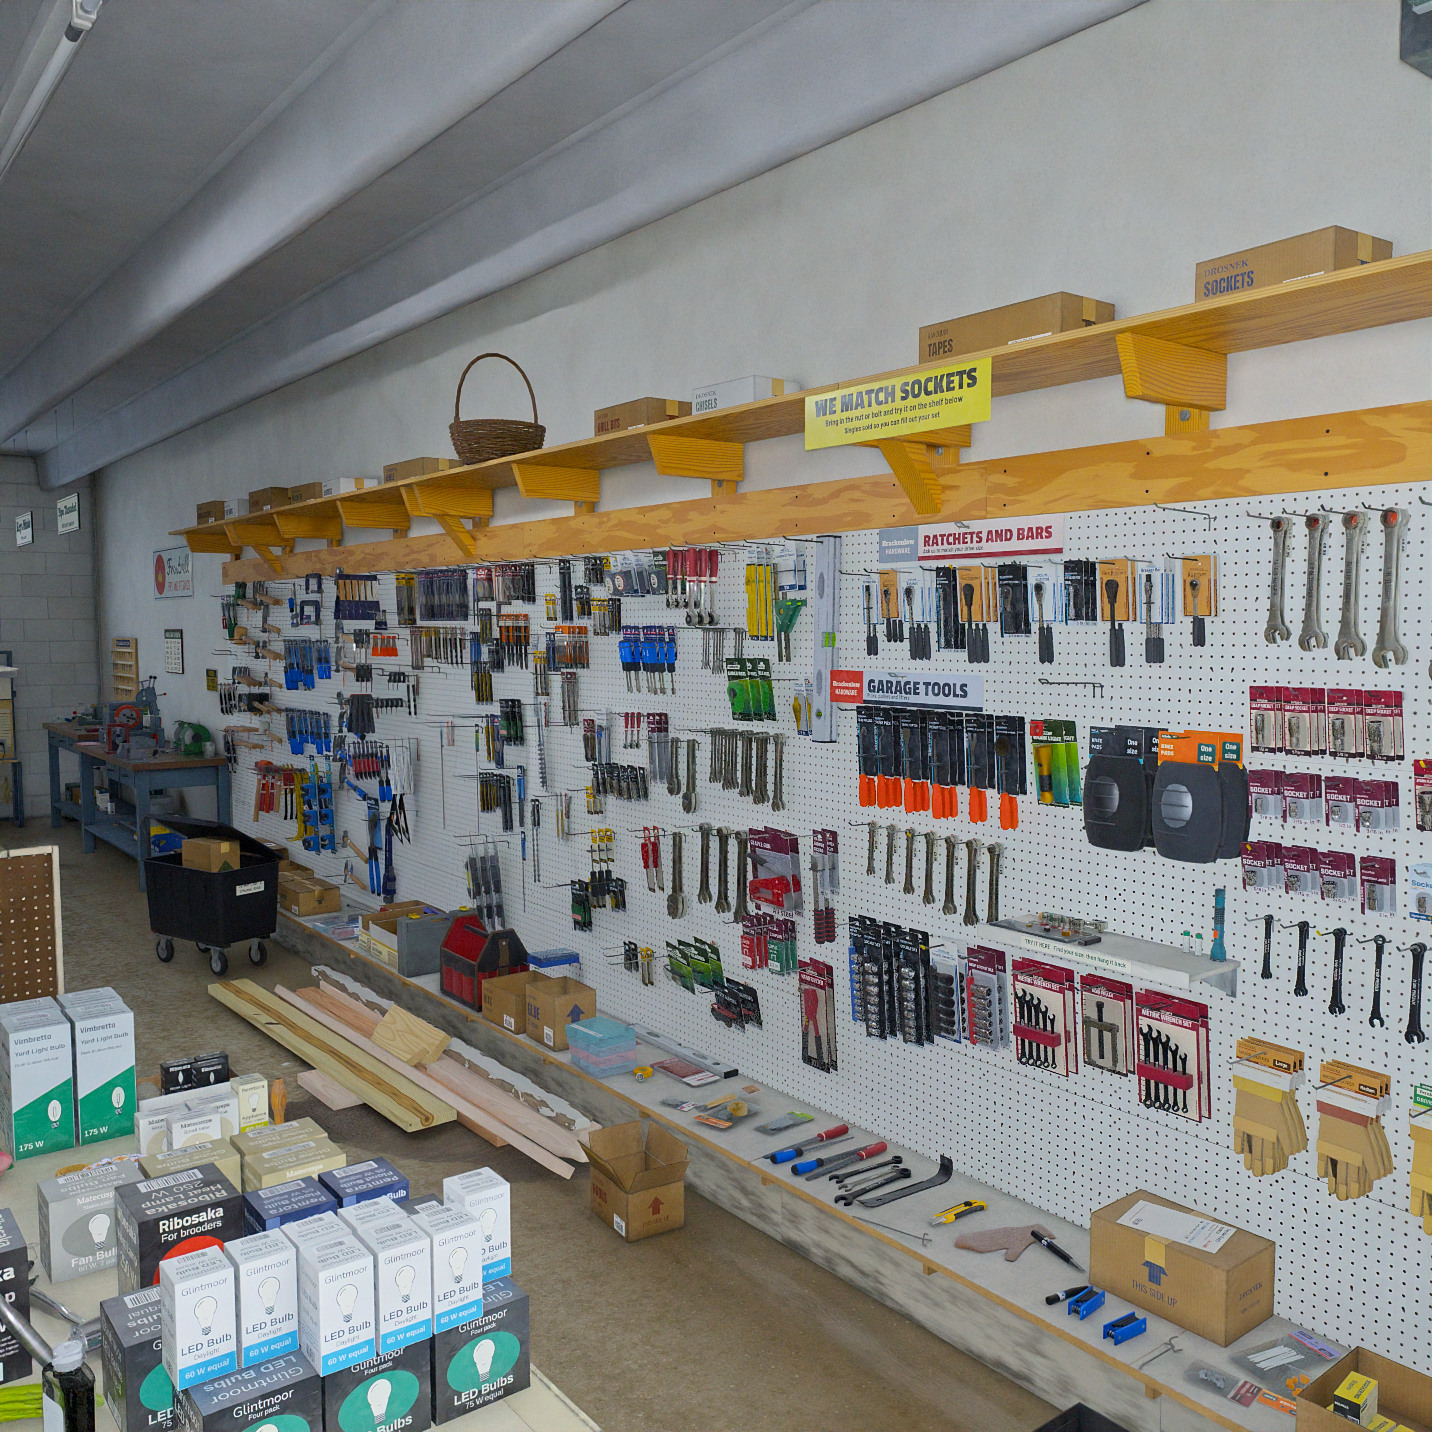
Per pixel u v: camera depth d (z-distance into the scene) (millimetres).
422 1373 1436
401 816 6155
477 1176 1575
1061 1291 2804
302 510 6499
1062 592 3062
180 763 8462
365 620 6587
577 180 4027
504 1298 1508
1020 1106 3276
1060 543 2924
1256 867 2636
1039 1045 3126
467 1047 4951
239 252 4224
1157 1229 2779
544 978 4877
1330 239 2359
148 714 10481
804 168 3829
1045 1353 2872
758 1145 3632
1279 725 2622
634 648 4448
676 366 4396
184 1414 1344
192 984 6225
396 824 6199
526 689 5256
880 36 2959
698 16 3182
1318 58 2590
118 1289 1710
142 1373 1422
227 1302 1354
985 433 3324
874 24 2969
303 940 6700
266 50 3367
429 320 5104
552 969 5195
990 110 3261
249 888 6372
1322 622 2588
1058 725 3006
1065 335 2631
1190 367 2691
